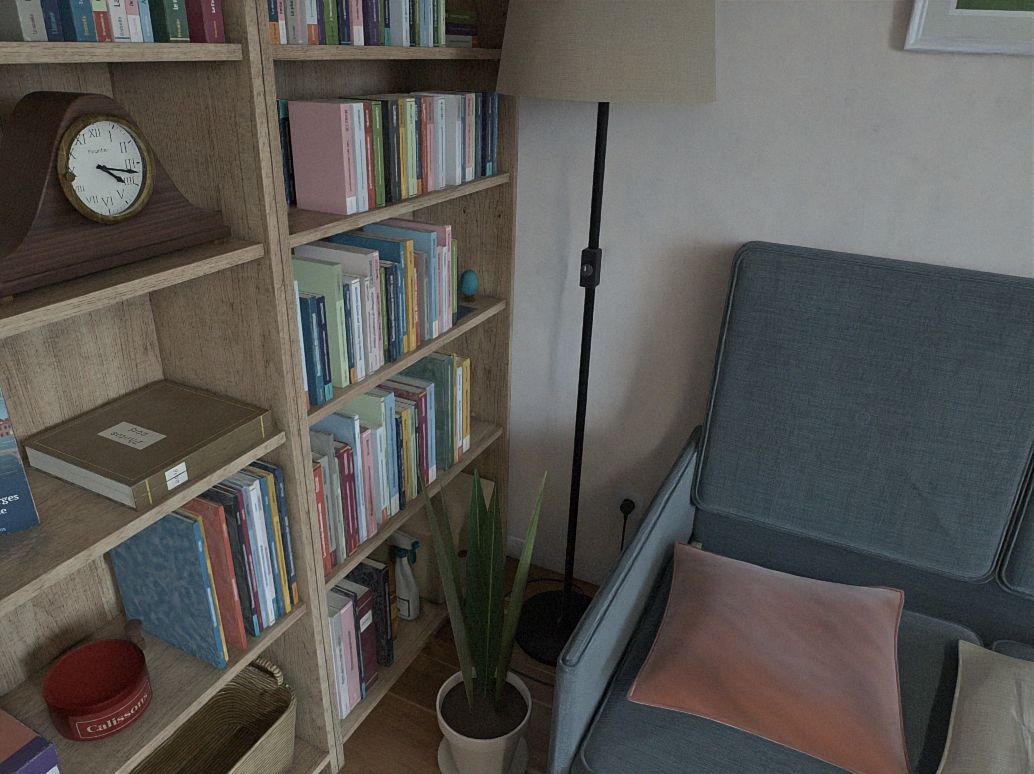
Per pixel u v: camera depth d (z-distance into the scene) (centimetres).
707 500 167.9
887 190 145.2
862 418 146.4
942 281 137.3
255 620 125.9
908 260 148.2
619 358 185.5
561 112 168.6
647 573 142.6
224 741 152.8
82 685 107.0
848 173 147.2
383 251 144.0
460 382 174.9
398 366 146.9
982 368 135.8
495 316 188.8
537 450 207.6
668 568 157.8
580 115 166.9
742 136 153.5
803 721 111.3
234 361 119.4
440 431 174.8
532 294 189.7
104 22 80.0
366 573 164.2
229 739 153.3
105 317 116.4
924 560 150.4
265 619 128.8
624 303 179.4
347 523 144.5
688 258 168.2
